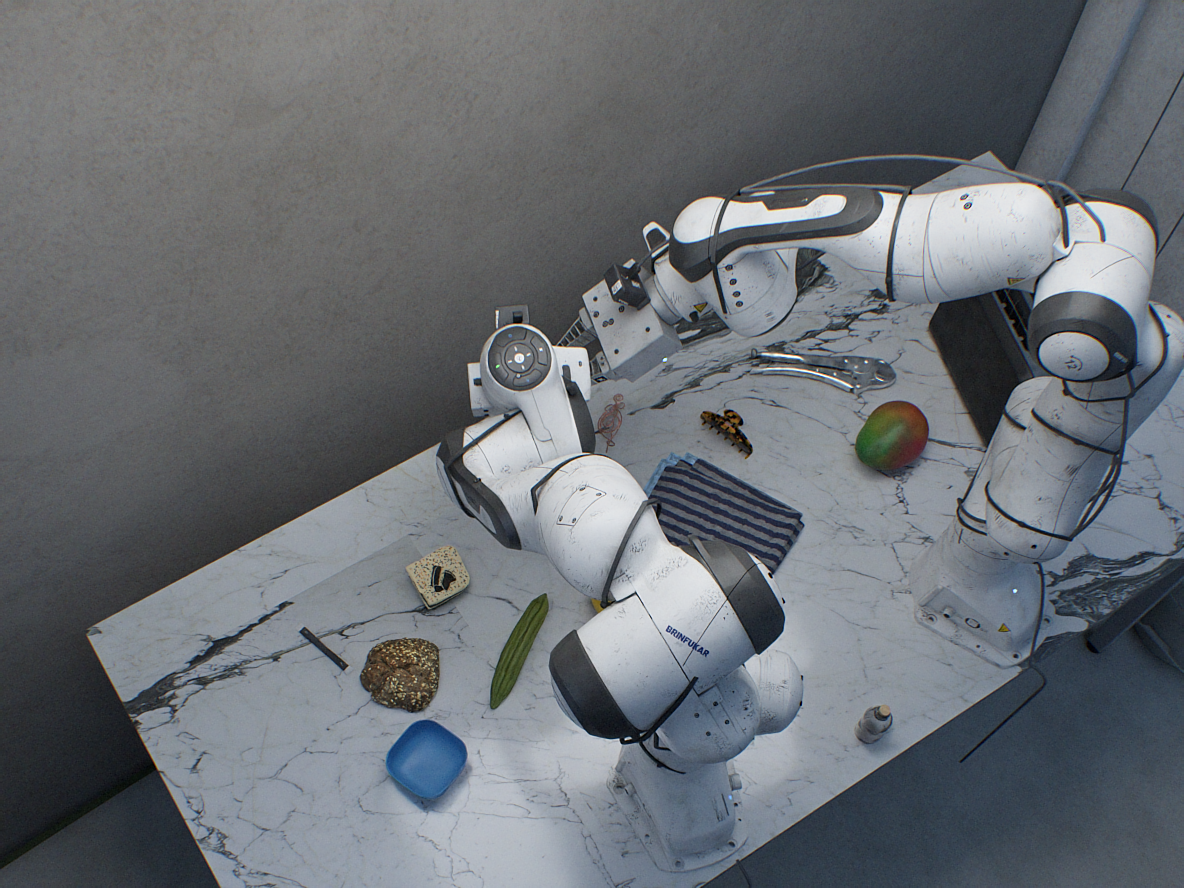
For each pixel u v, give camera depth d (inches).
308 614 68.11
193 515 72.64
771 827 63.86
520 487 44.15
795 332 76.64
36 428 58.71
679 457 72.62
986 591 65.05
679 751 42.06
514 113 62.41
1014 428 57.14
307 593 68.62
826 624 68.63
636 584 39.41
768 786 64.74
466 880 62.36
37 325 53.64
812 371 74.71
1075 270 44.46
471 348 77.08
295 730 65.37
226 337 62.20
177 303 58.14
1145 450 73.78
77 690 79.97
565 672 38.94
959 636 68.11
